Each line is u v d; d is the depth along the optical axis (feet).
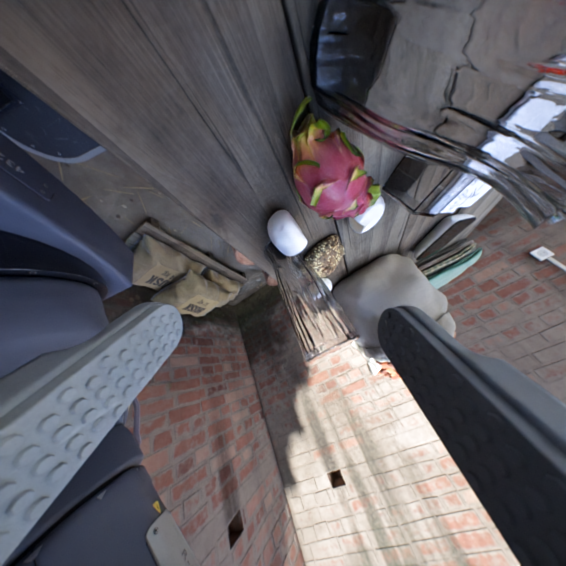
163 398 3.494
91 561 0.388
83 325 0.640
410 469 3.926
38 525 0.397
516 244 4.304
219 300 4.648
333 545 4.095
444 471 3.711
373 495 4.060
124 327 0.164
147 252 3.389
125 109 0.413
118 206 3.135
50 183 0.619
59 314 0.587
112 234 0.852
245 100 0.477
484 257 4.497
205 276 4.737
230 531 3.585
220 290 4.675
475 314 4.243
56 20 0.307
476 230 4.743
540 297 3.876
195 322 5.266
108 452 0.549
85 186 2.757
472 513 3.401
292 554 4.067
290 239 0.717
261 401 5.868
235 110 0.486
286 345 6.095
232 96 0.462
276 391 5.752
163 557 0.444
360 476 4.252
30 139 1.755
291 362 5.832
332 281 1.756
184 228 3.943
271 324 6.599
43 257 0.586
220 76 0.427
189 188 0.597
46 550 0.379
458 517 3.457
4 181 0.490
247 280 6.009
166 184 0.563
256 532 3.660
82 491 0.458
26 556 0.371
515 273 4.164
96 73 0.362
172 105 0.435
